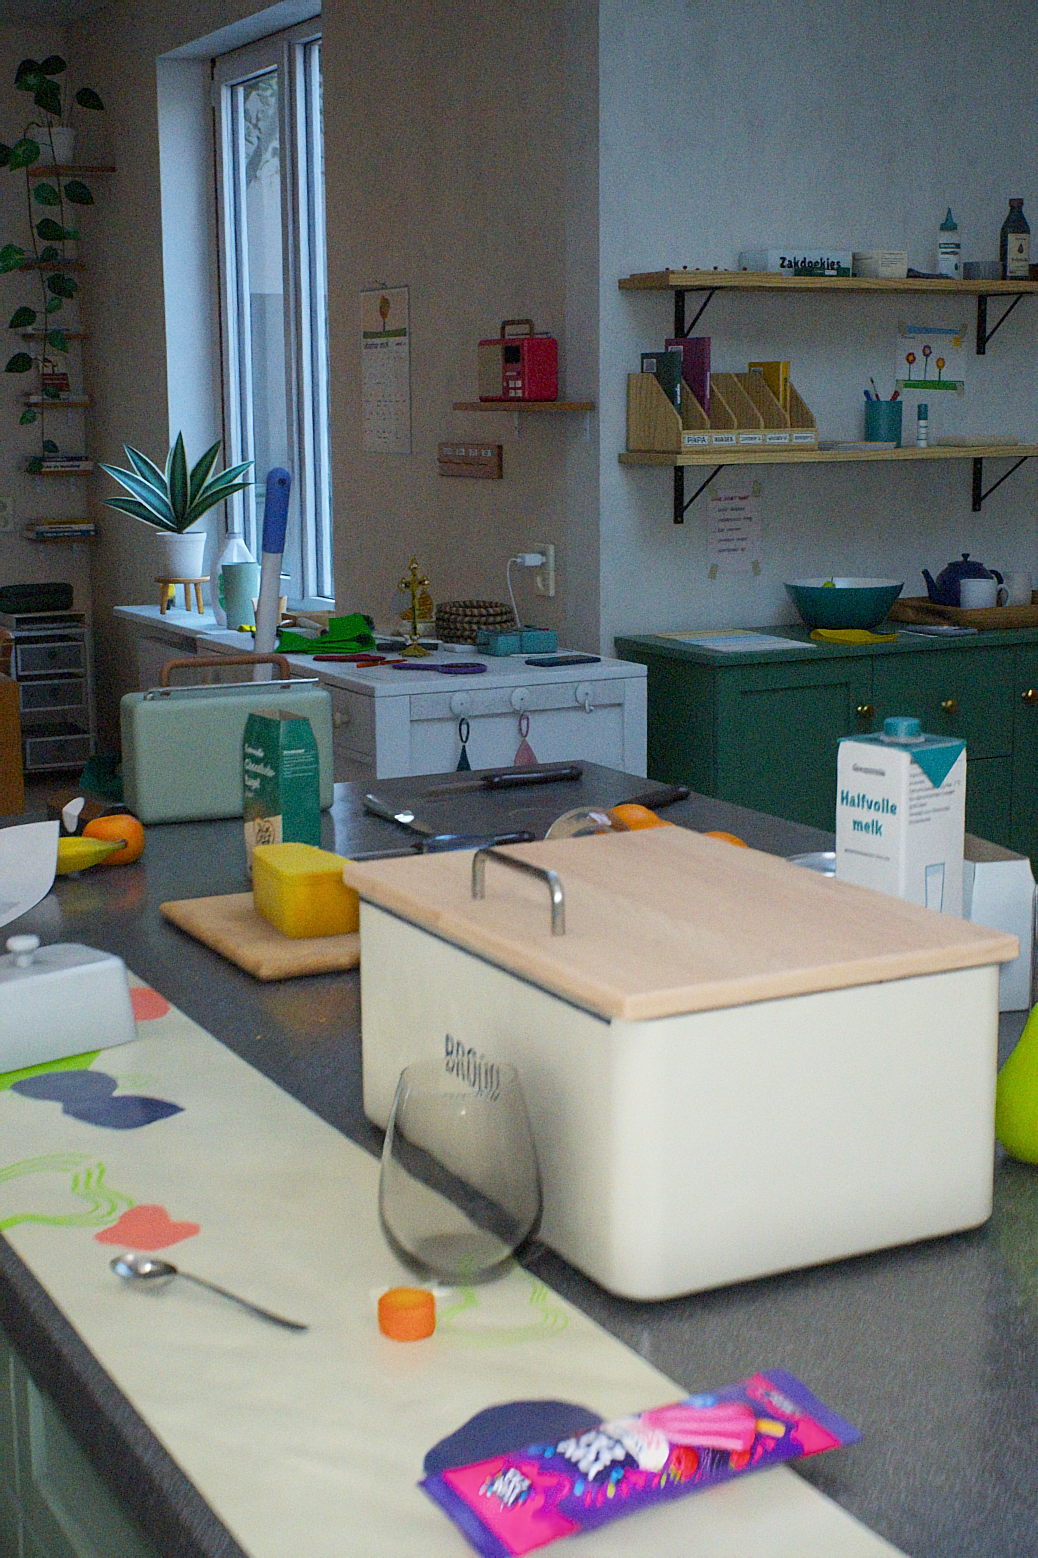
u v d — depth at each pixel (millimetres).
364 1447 985
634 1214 1122
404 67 5404
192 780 2423
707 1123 1126
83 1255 1210
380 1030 1383
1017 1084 1323
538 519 4988
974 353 5137
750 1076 1134
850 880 1585
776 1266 1161
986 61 5027
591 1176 1146
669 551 4831
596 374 4695
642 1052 1105
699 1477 926
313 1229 1242
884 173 4943
